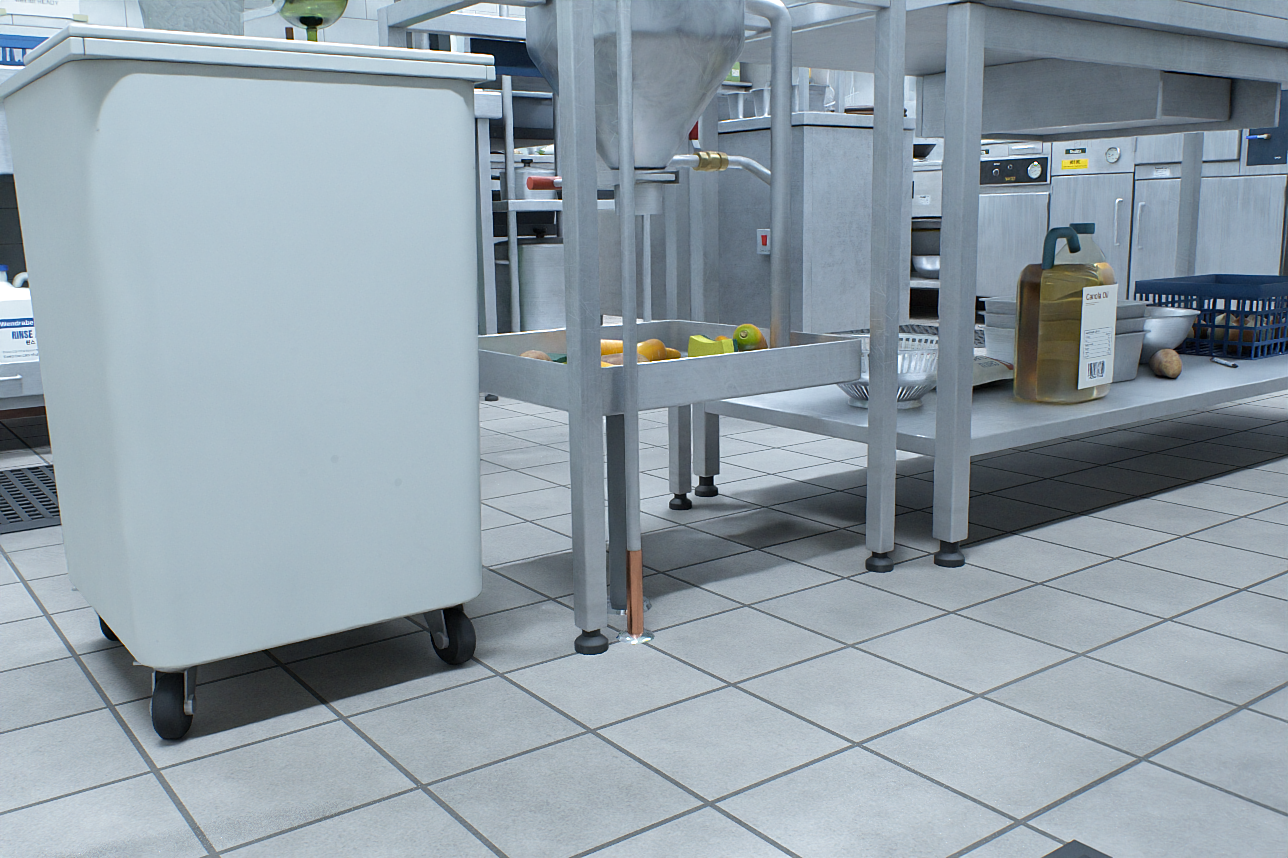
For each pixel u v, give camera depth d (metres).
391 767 1.174
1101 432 2.859
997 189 5.374
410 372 1.302
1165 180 4.696
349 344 1.255
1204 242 4.598
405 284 1.283
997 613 1.591
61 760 1.203
